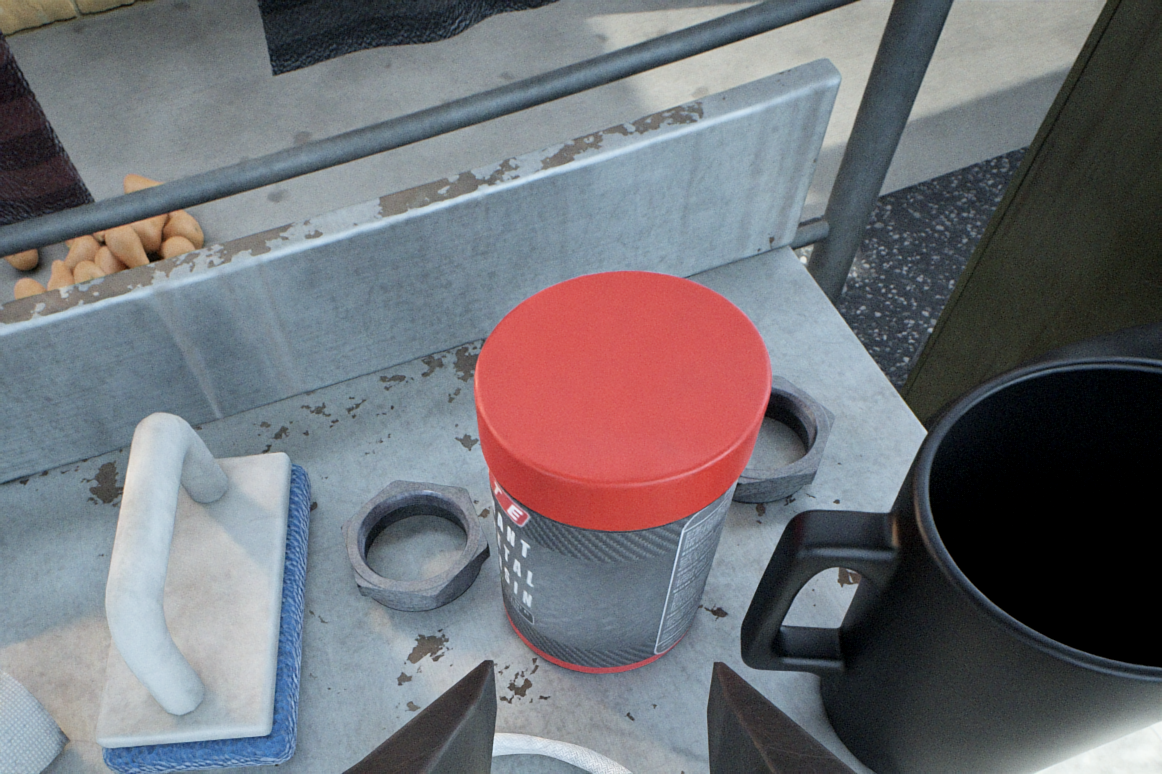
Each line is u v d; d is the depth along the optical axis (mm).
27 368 281
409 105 1774
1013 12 1701
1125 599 212
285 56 496
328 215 276
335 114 1783
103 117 1847
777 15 535
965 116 1589
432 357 329
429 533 292
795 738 96
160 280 270
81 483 317
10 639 289
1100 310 872
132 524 220
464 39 1854
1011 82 1615
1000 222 961
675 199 301
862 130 627
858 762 243
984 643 163
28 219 523
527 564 219
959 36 1688
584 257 310
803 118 290
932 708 193
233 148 1764
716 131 283
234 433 321
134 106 1855
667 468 174
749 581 272
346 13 487
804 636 230
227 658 249
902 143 1577
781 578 192
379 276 290
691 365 186
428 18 490
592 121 1695
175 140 1792
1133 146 796
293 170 521
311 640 278
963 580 161
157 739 242
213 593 260
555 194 284
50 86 1912
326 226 274
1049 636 238
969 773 213
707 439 176
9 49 462
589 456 177
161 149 1783
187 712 243
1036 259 926
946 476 202
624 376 186
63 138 1827
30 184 506
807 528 183
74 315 270
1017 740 186
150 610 215
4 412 292
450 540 290
